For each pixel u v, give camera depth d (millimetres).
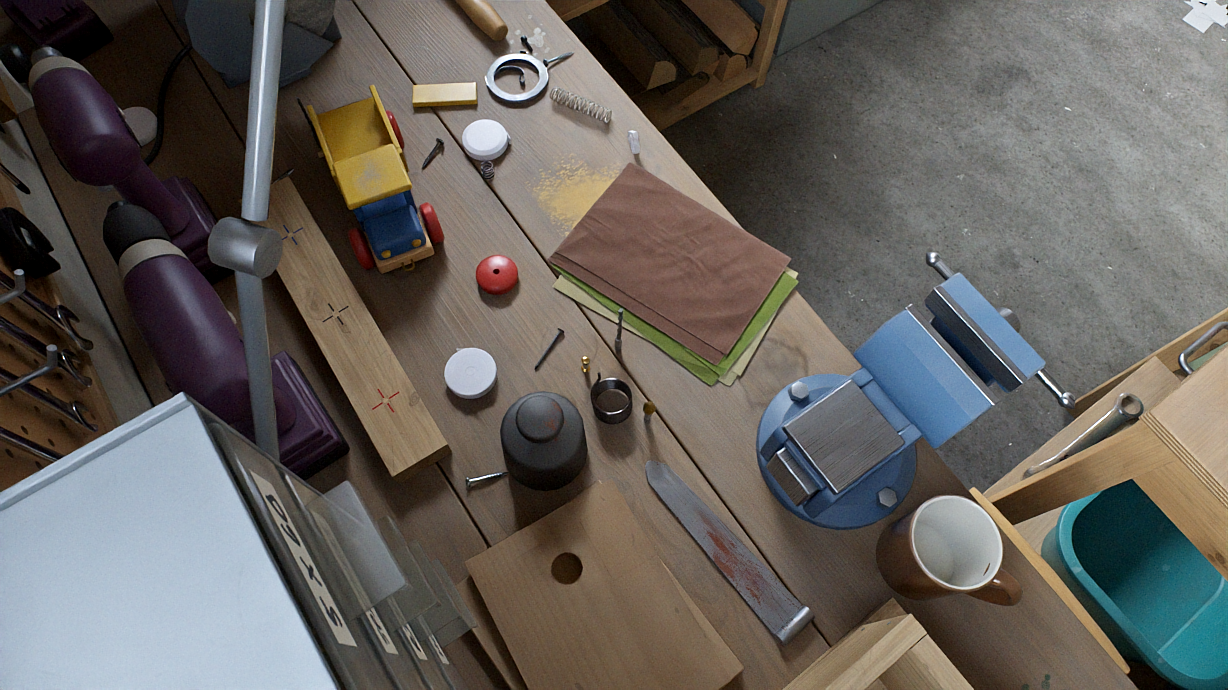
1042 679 704
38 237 608
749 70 2069
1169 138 2099
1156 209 2004
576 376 808
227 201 880
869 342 708
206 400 548
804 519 752
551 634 673
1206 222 1993
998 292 1891
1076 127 2103
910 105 2115
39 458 447
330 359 777
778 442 703
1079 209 1996
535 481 731
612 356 819
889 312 1861
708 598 724
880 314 1858
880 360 704
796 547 745
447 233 872
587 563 698
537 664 663
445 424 784
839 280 1891
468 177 903
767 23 1924
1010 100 2134
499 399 796
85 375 582
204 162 900
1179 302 1896
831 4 2018
